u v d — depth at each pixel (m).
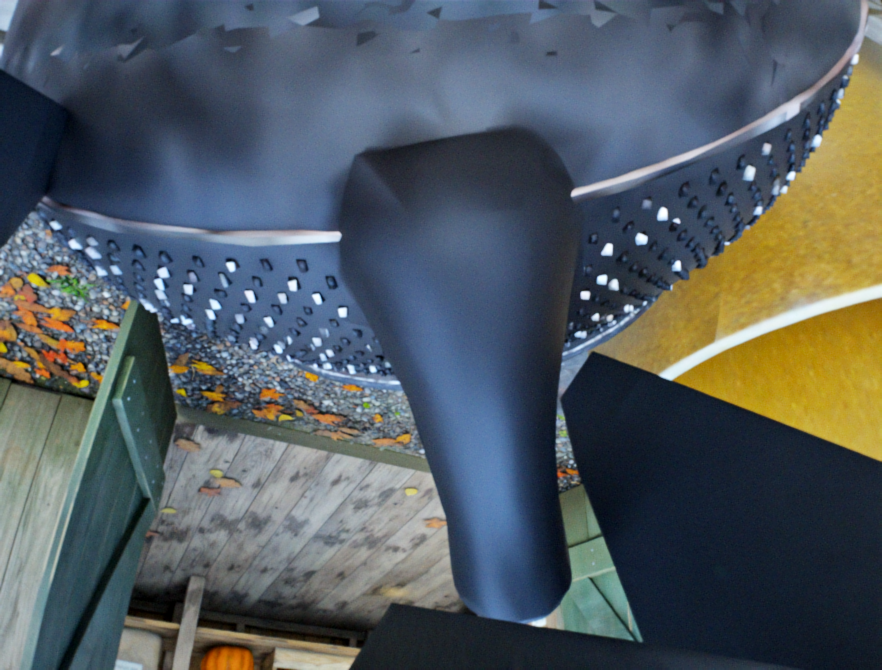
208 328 0.103
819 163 0.165
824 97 0.096
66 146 0.089
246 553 2.986
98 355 1.878
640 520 0.097
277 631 3.779
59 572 1.222
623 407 0.106
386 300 0.078
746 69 0.084
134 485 1.681
